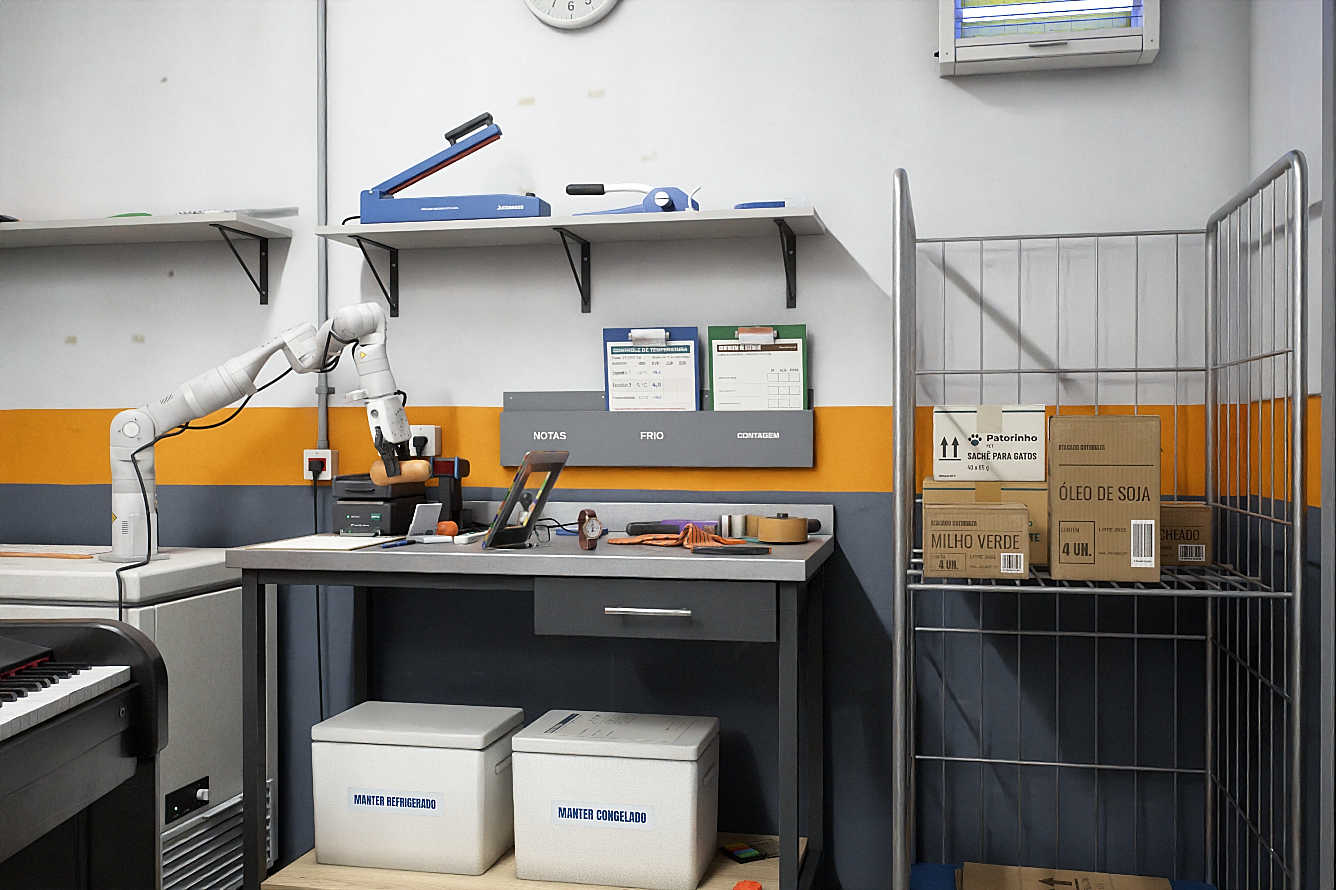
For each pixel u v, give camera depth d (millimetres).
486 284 3106
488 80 3101
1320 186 2213
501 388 3101
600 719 2795
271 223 3115
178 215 2993
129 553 2826
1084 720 2818
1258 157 2653
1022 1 2820
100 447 3337
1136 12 2753
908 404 2585
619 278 3035
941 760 2885
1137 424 2134
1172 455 2774
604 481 3047
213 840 2860
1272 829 2198
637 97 3022
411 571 2506
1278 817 2493
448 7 3121
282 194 3220
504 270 3096
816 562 2530
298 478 3217
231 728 2940
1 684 1858
